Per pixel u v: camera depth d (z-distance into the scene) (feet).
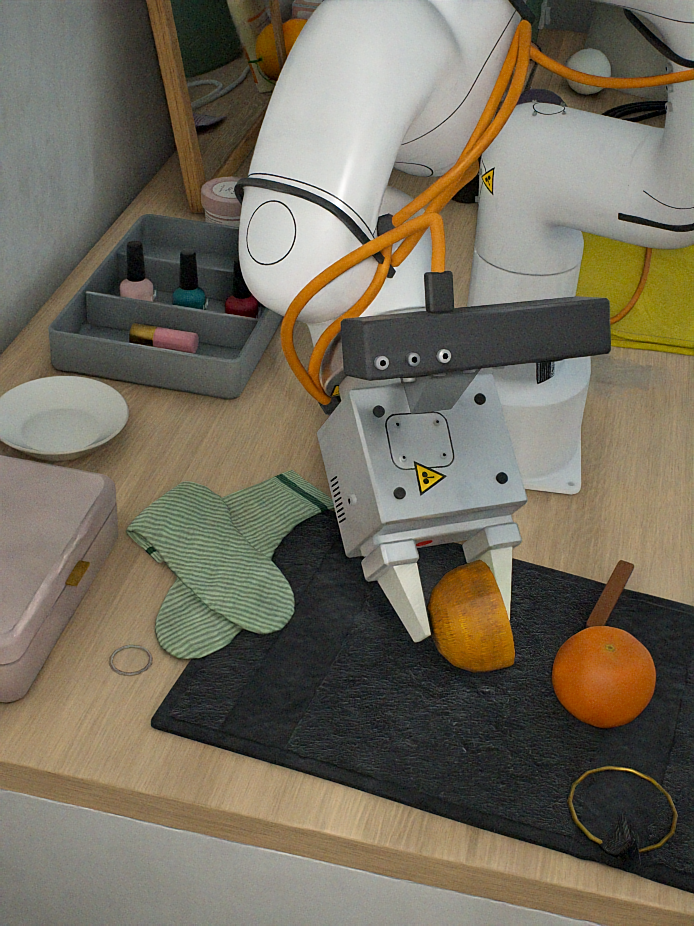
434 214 1.952
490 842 2.514
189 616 2.948
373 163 2.112
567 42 6.284
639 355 3.990
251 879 2.650
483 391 2.248
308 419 3.629
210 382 3.655
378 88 2.094
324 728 2.709
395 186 4.880
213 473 3.409
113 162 4.590
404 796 2.578
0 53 3.620
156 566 3.107
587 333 2.024
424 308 2.242
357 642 2.917
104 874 2.755
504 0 2.239
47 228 4.135
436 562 3.149
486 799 2.582
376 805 2.572
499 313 1.965
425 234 2.325
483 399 2.236
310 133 2.125
